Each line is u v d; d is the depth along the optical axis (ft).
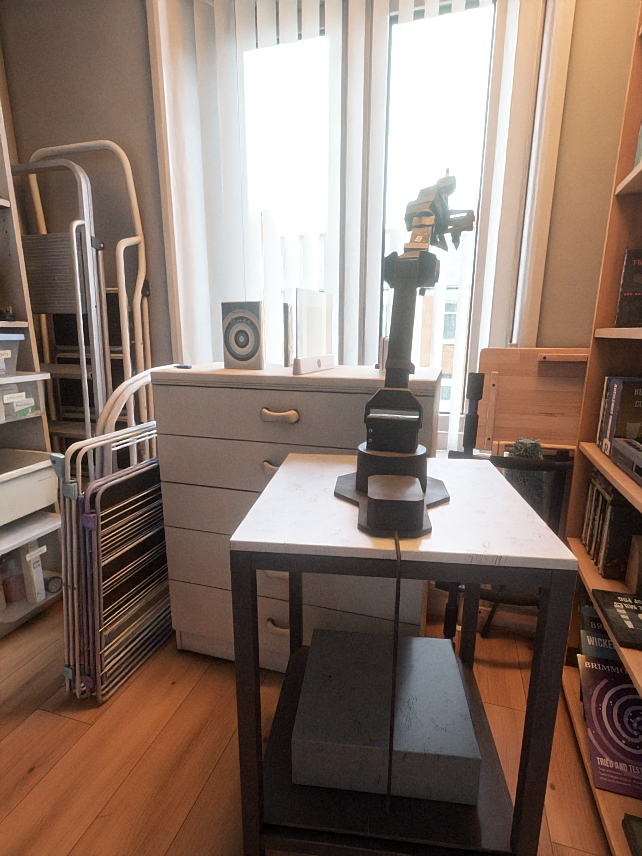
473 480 2.935
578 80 3.974
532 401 4.555
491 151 4.983
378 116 4.874
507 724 3.977
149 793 3.380
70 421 5.709
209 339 6.279
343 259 5.725
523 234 4.982
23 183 5.867
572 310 4.367
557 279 4.347
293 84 5.109
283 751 2.924
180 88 5.302
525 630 5.146
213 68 5.346
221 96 5.216
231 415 3.963
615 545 3.611
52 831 3.130
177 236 5.432
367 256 5.094
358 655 3.315
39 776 3.511
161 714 4.069
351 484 2.762
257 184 5.507
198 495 4.255
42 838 3.088
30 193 5.869
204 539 4.348
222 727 3.936
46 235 5.140
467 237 4.863
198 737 3.840
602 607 3.231
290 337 4.615
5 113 5.624
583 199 4.149
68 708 4.135
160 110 5.073
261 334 4.115
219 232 5.738
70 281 5.146
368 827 2.482
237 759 3.645
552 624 1.998
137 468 4.145
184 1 5.270
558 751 3.728
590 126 4.019
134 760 3.637
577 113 4.026
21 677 4.504
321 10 5.193
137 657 4.774
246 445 3.985
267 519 2.317
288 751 2.924
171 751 3.714
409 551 1.996
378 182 5.050
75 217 5.753
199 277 5.939
